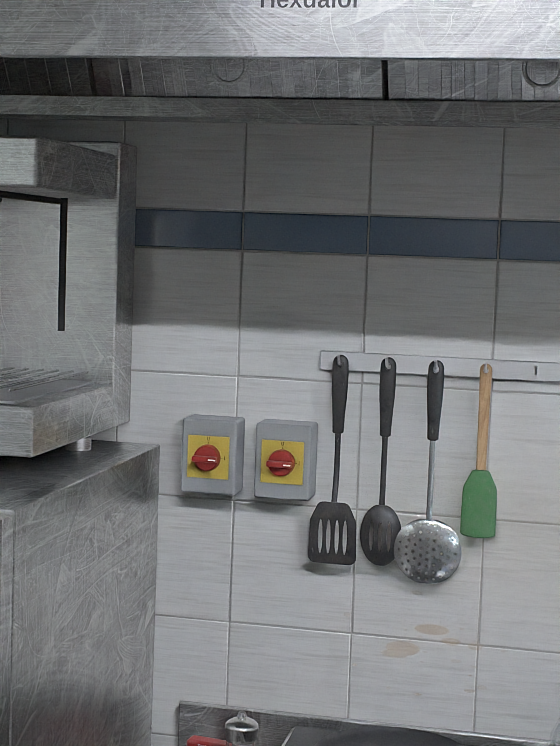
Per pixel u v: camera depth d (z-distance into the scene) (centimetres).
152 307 216.5
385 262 208.2
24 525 160.8
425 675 212.0
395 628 212.4
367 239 208.7
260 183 211.2
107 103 207.1
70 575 177.5
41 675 169.1
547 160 201.9
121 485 196.7
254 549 216.2
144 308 216.8
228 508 216.6
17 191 189.1
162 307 216.1
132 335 217.5
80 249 208.7
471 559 209.1
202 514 217.5
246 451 215.1
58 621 174.0
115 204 207.0
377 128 206.8
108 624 194.3
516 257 204.0
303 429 206.8
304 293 211.2
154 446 212.8
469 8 134.3
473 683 210.5
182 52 140.7
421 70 195.0
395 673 213.0
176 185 214.1
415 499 210.1
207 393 215.7
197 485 211.0
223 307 214.0
